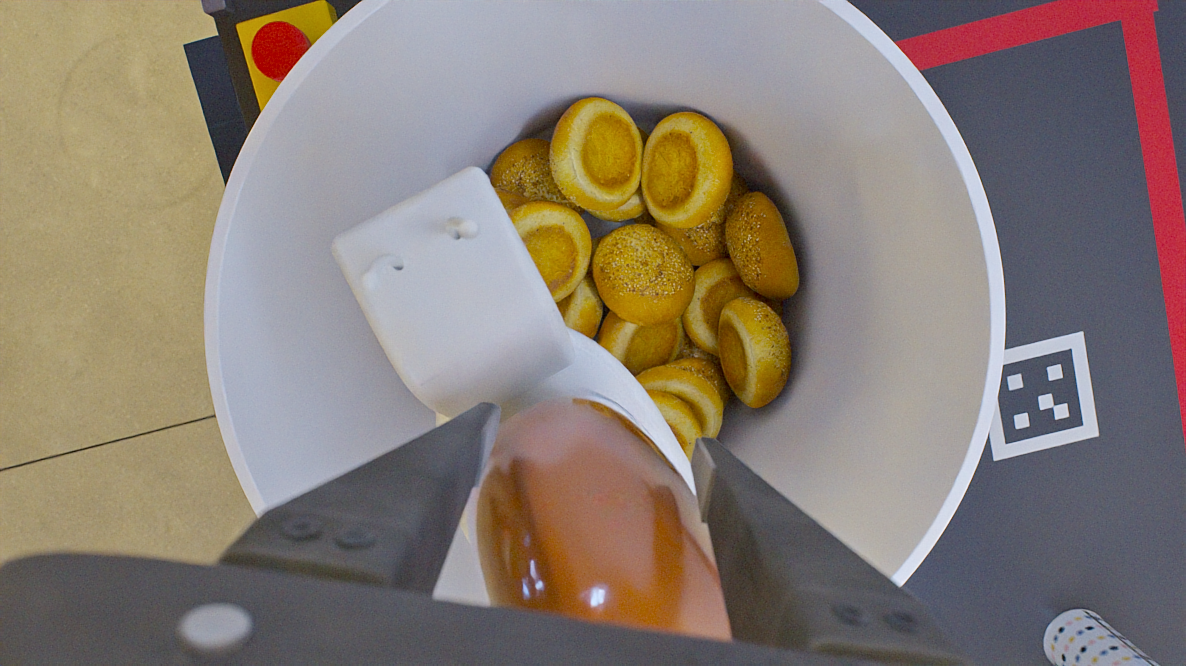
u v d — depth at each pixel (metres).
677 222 0.536
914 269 0.364
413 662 0.071
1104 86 0.629
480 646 0.075
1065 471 0.674
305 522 0.097
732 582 0.133
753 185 0.595
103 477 1.461
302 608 0.076
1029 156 0.637
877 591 0.106
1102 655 0.627
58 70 1.358
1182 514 0.679
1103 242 0.647
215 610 0.071
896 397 0.381
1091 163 0.638
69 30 1.348
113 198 1.389
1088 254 0.648
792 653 0.082
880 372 0.406
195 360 1.429
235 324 0.314
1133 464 0.673
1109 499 0.677
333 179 0.372
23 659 0.063
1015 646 0.697
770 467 0.485
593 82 0.507
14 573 0.076
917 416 0.354
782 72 0.372
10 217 1.394
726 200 0.569
